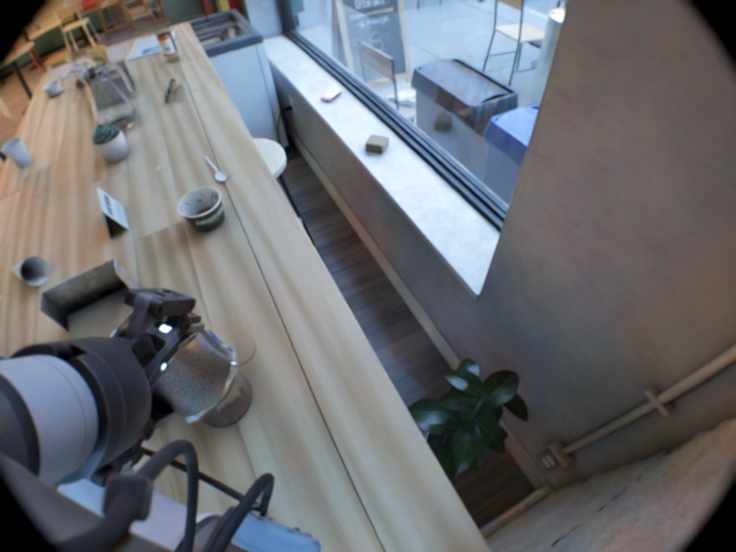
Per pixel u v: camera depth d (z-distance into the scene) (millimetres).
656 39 418
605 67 506
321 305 621
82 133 1067
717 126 395
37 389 135
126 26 5182
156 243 736
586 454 940
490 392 847
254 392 533
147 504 99
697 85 396
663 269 553
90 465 162
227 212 781
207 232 746
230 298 640
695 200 464
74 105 1216
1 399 114
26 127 1161
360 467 464
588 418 879
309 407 516
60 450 136
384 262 1909
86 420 156
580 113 582
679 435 625
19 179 943
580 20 505
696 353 543
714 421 540
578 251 714
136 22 5610
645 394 650
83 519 83
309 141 2374
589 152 599
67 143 1038
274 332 594
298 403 521
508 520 1144
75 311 625
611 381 759
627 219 582
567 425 978
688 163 453
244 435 495
